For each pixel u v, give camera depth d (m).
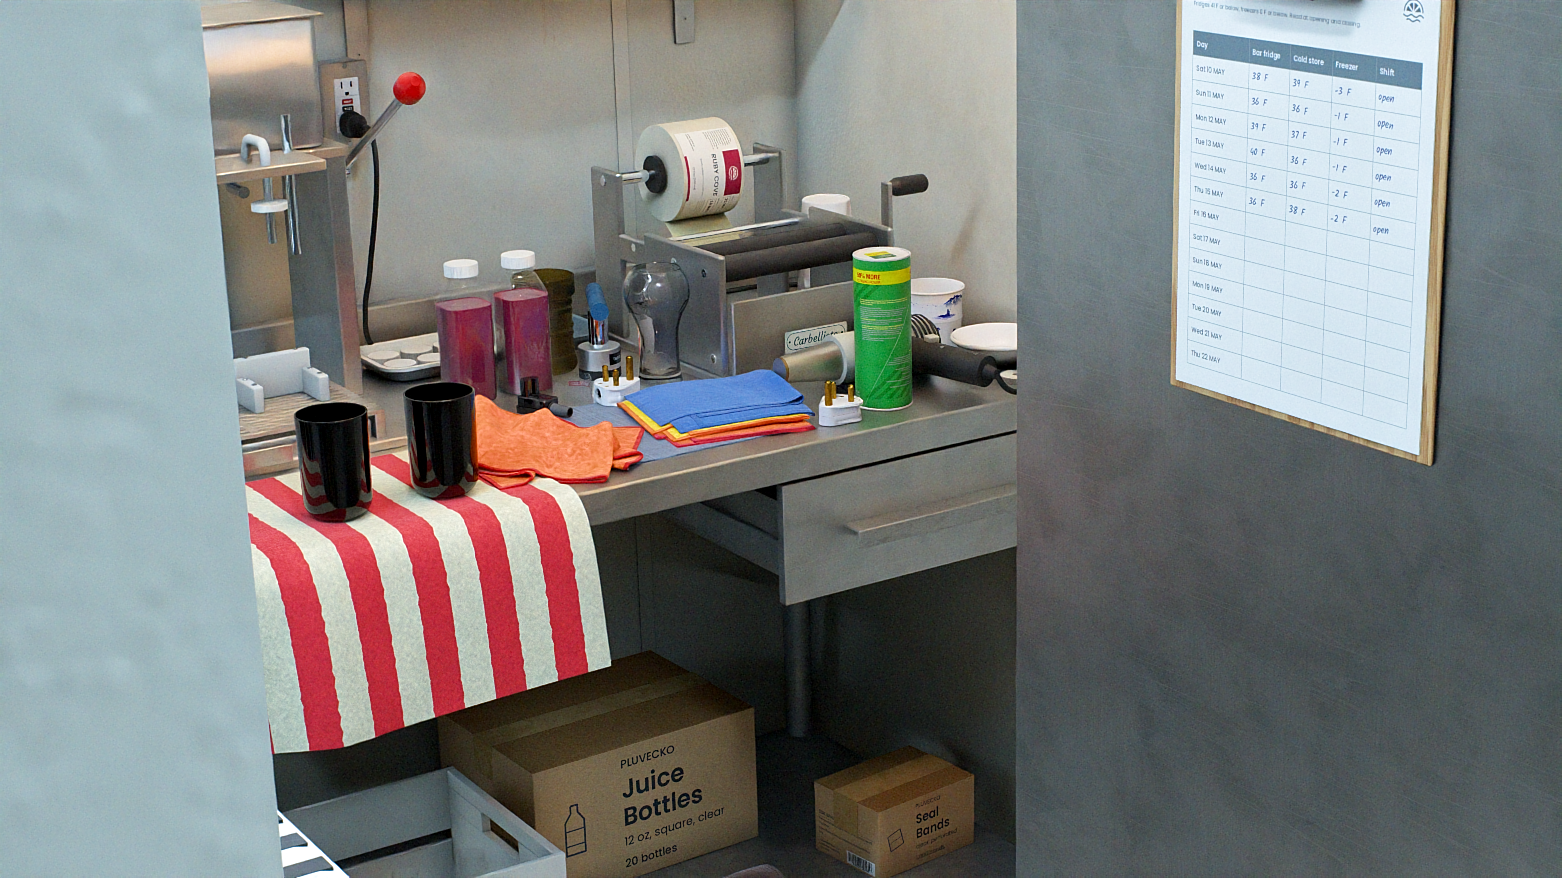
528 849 2.894
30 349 0.235
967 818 3.230
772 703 3.678
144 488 0.244
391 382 2.983
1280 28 1.487
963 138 3.136
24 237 0.232
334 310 2.859
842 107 3.356
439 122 3.159
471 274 2.842
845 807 3.171
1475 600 1.445
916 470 2.788
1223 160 1.551
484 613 2.476
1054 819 1.848
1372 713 1.537
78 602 0.243
